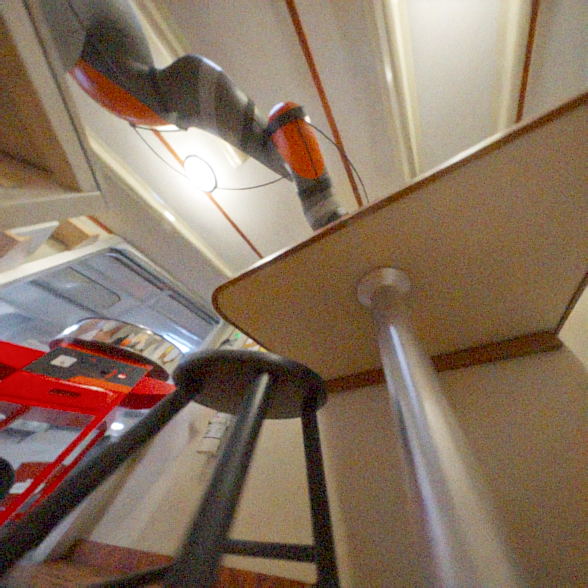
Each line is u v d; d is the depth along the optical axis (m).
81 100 0.953
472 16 0.780
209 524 0.138
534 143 0.286
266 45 0.833
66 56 0.327
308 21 0.790
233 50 0.843
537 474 0.436
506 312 0.549
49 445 2.074
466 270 0.448
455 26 0.797
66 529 0.887
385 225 0.374
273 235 1.443
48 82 0.250
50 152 0.287
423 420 0.209
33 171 0.313
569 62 0.861
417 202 0.345
